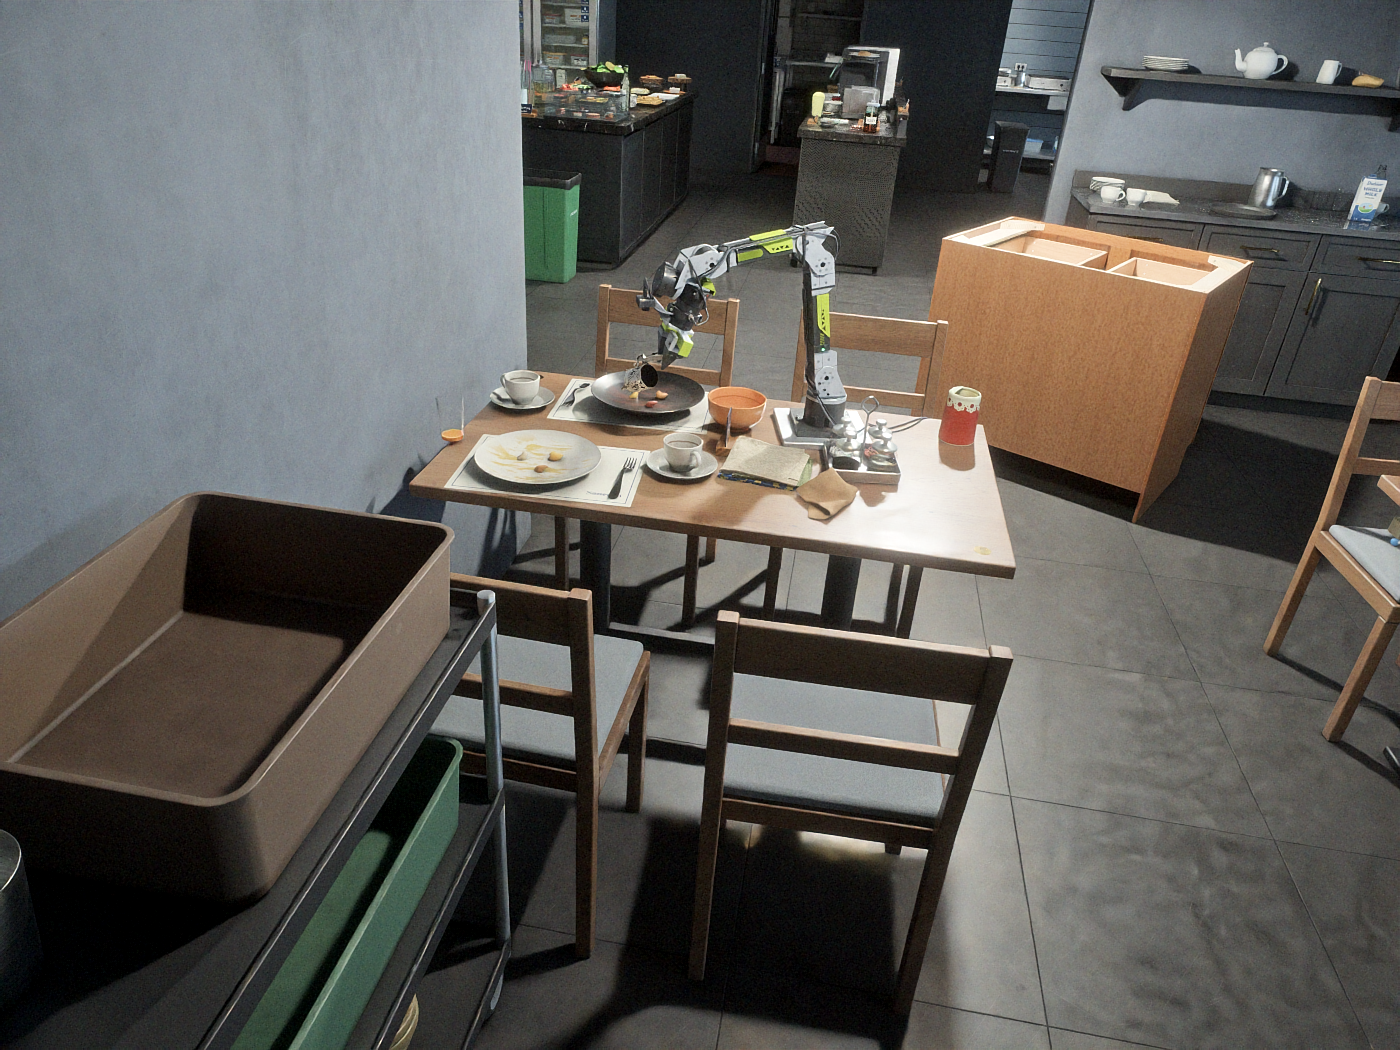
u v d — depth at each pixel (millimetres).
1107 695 2689
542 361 4761
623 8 9574
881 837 1653
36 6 1081
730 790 1661
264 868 917
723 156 10063
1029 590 3152
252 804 872
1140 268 3912
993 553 1842
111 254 1240
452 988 1630
